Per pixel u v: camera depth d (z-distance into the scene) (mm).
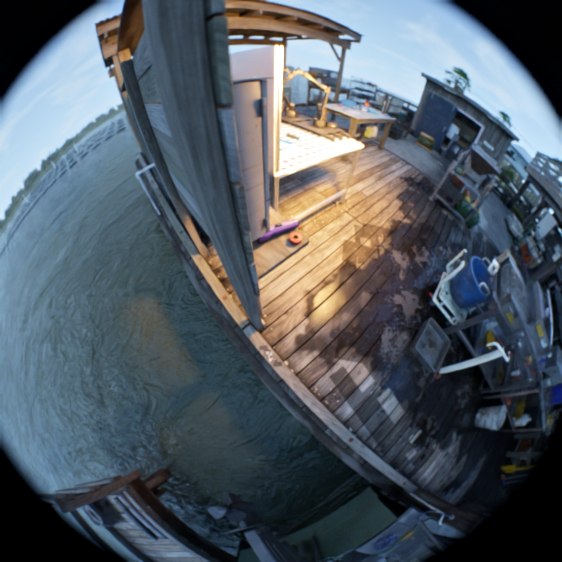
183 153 227
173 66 96
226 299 1460
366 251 1802
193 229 1380
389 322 1450
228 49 100
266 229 597
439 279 1581
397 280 1646
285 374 1199
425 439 864
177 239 1917
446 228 2074
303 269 1694
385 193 2316
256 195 448
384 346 1351
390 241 1878
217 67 119
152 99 356
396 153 3196
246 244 459
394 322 1445
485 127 1802
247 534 360
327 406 1149
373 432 1003
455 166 1733
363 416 1085
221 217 353
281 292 1589
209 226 391
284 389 1266
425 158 3412
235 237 431
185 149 207
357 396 1171
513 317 567
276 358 1254
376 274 1676
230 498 693
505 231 2385
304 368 1300
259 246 760
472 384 1024
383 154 3046
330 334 1419
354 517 503
